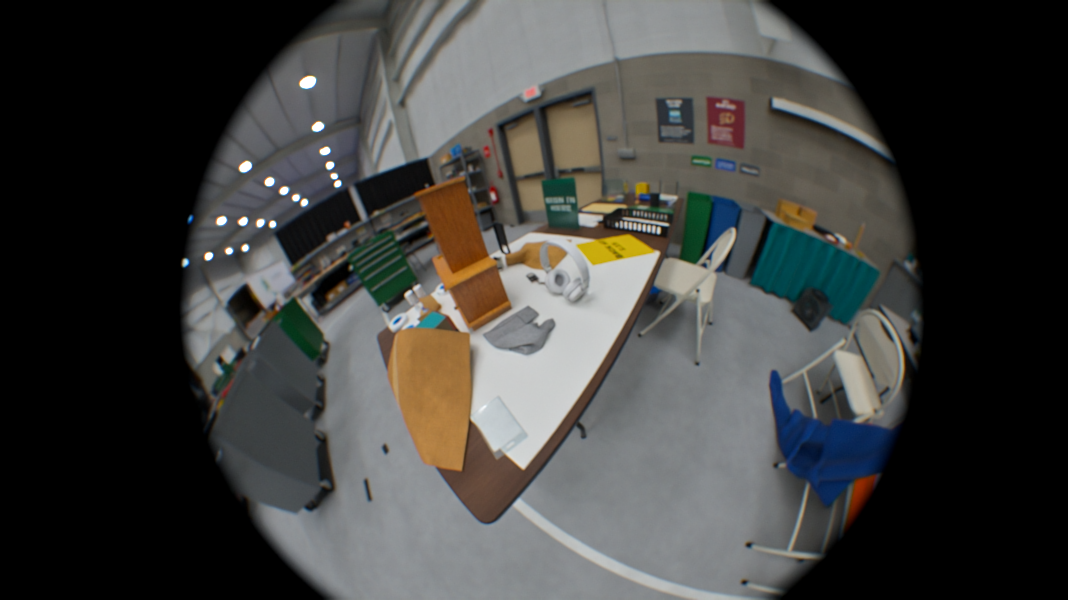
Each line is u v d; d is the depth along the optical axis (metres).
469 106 2.689
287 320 1.000
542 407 0.323
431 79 2.448
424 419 0.307
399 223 3.626
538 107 2.090
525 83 1.958
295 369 0.825
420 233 4.703
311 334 1.404
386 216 3.646
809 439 0.271
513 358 0.420
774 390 0.674
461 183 0.359
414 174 3.915
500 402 0.339
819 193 0.660
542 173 2.961
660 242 0.770
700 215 1.504
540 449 0.266
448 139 3.477
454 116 3.021
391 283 2.072
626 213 1.175
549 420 0.302
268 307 4.282
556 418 0.303
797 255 0.900
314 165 6.913
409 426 0.303
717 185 1.525
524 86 2.005
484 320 0.514
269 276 4.948
